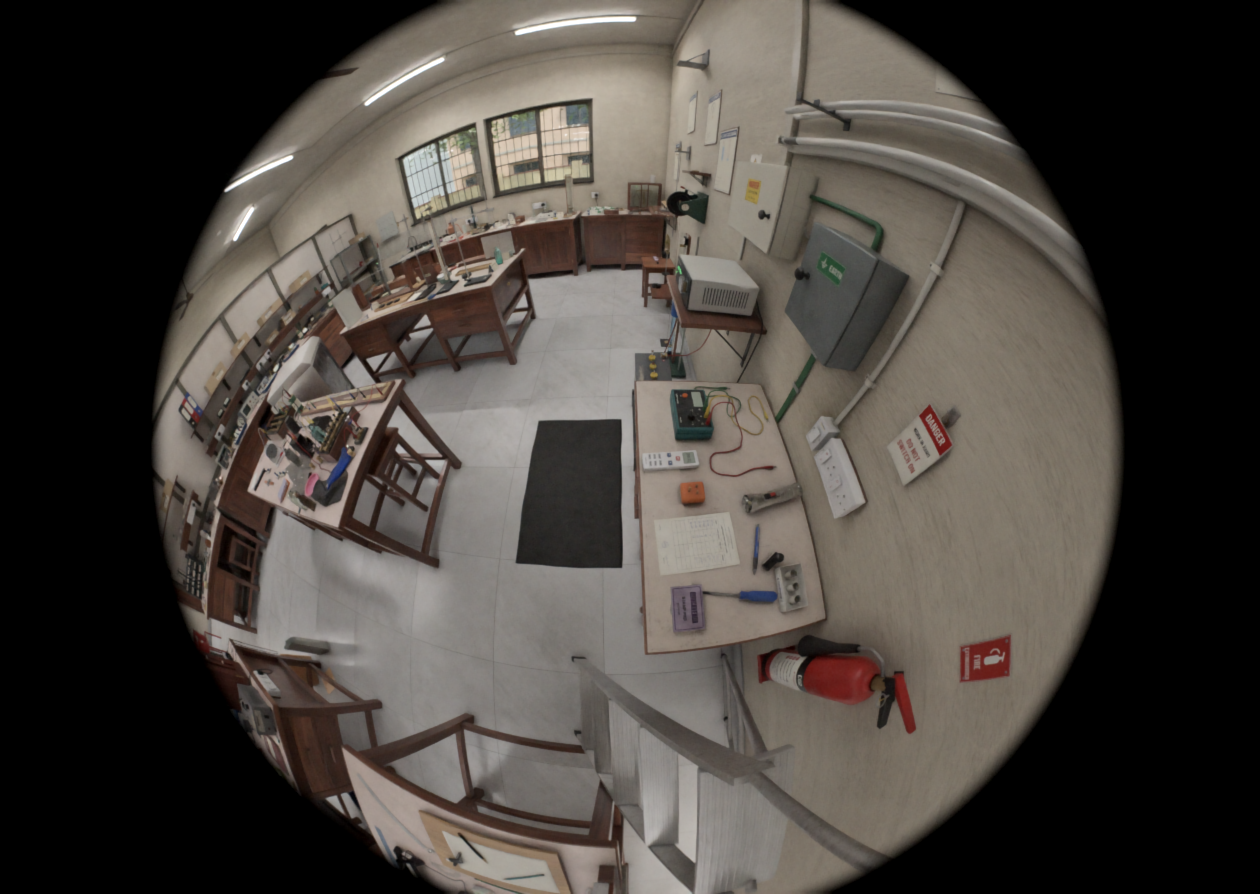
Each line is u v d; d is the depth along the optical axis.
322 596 0.950
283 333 1.285
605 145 2.163
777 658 0.579
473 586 1.260
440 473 1.487
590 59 0.944
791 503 0.735
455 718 0.718
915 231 0.225
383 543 0.882
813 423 0.698
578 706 0.949
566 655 1.106
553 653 1.106
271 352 1.146
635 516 1.324
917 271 0.262
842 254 0.362
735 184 0.718
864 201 0.313
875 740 0.200
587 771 0.711
